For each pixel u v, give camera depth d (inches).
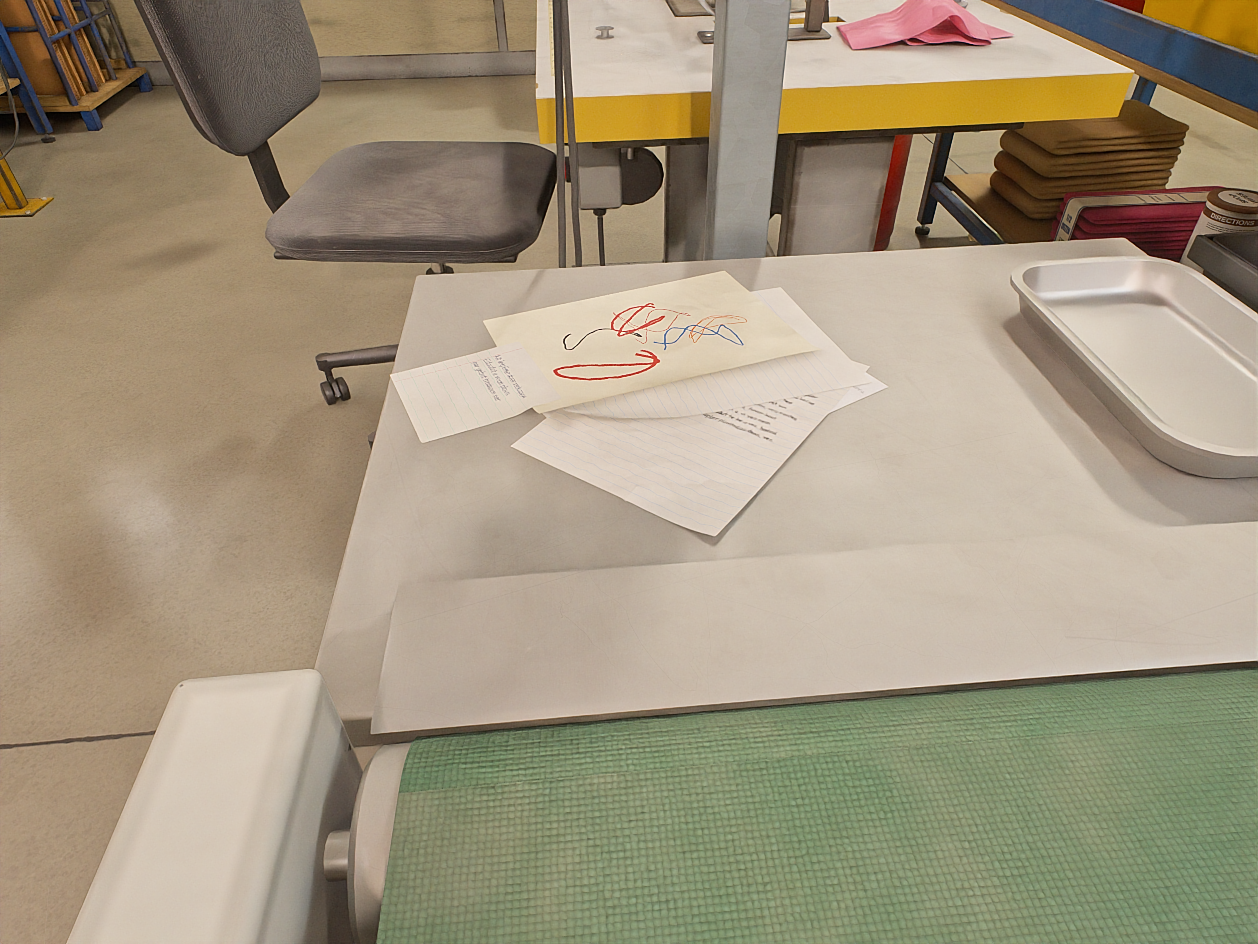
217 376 69.23
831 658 11.91
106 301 79.80
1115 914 8.95
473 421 20.39
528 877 9.30
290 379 68.75
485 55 140.56
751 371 21.91
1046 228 74.61
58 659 46.57
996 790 10.05
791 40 33.83
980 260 27.06
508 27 138.28
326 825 10.86
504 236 48.42
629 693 11.48
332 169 55.74
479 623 12.52
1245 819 9.75
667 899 9.10
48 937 35.27
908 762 10.34
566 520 17.58
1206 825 9.70
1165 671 15.23
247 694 10.70
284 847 9.43
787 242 35.46
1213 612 12.51
